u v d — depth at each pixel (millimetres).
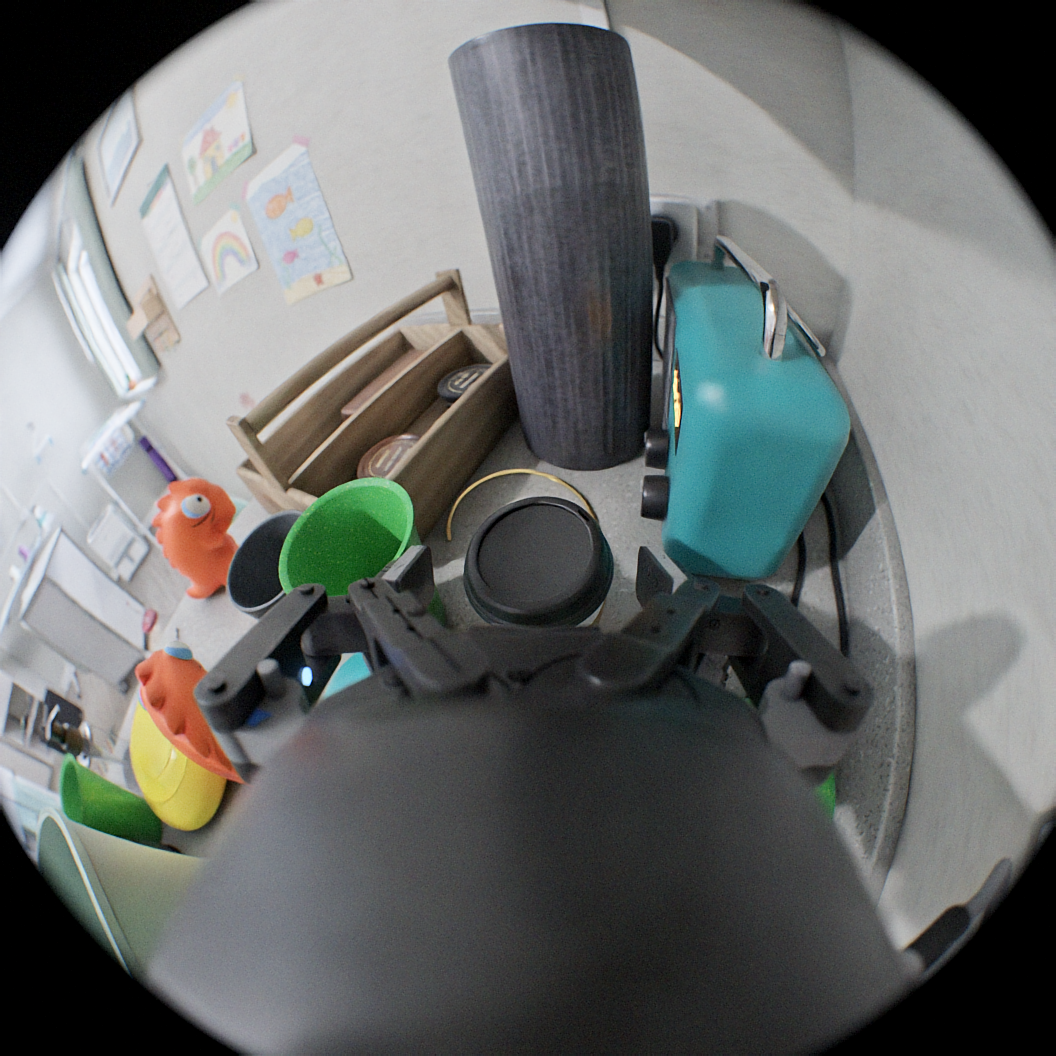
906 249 121
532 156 139
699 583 102
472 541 166
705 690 61
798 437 134
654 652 61
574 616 147
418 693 57
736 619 96
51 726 88
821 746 51
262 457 242
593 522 160
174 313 685
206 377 914
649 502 221
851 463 243
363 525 227
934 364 127
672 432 225
